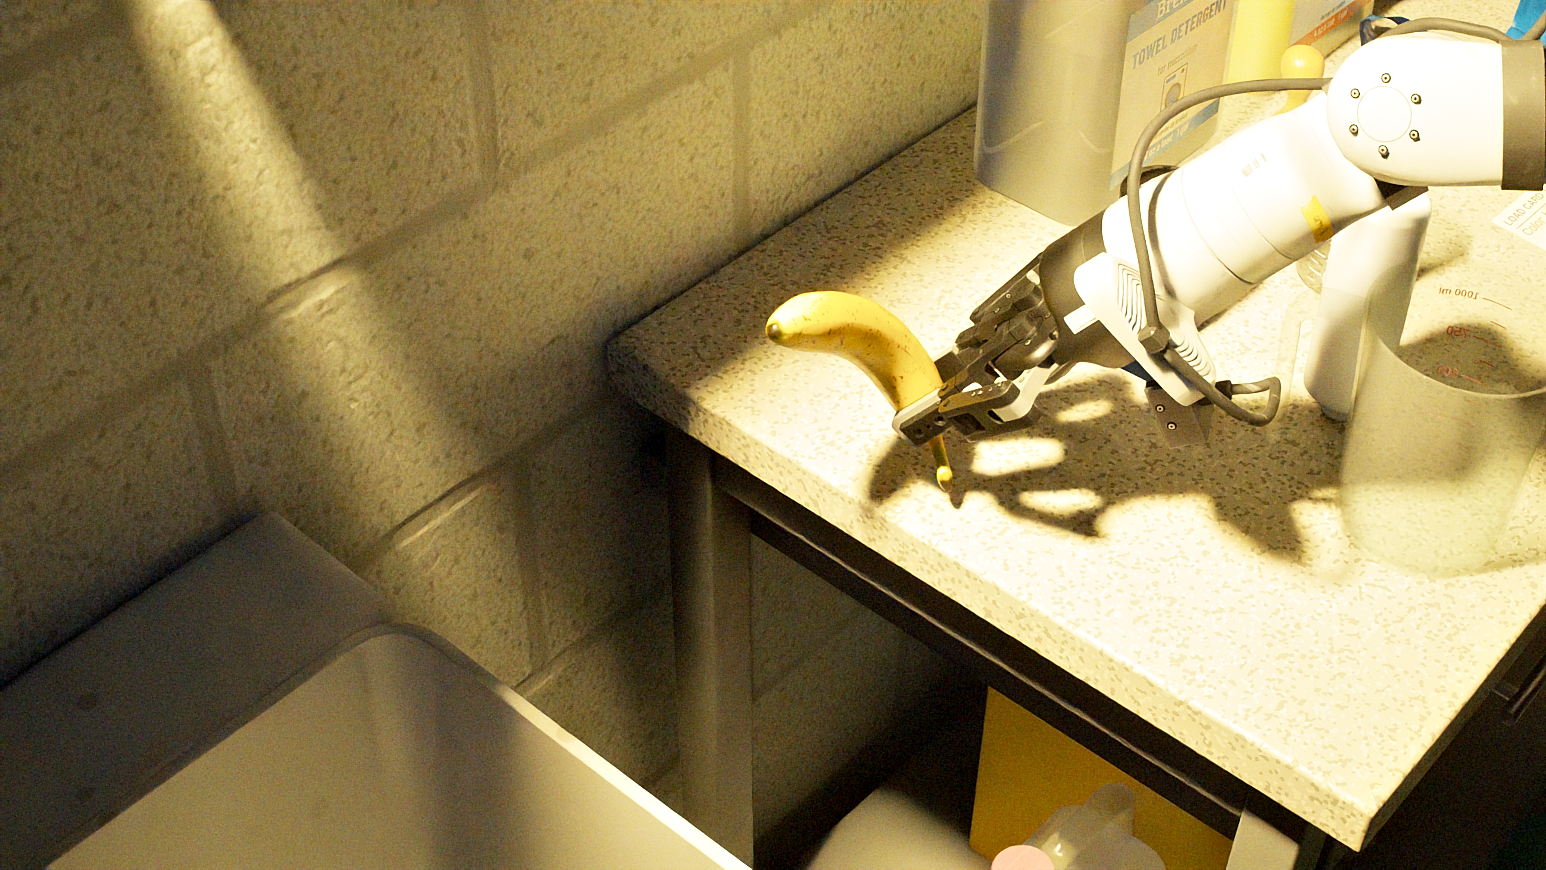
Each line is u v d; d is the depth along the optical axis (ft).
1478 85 2.870
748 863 5.297
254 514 3.596
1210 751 3.465
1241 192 3.152
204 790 3.208
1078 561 3.683
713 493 4.295
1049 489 3.822
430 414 3.846
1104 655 3.534
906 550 3.783
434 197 3.571
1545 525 3.751
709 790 4.989
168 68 2.974
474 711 3.360
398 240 3.553
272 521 3.562
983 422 3.473
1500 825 5.884
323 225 3.393
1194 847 5.113
